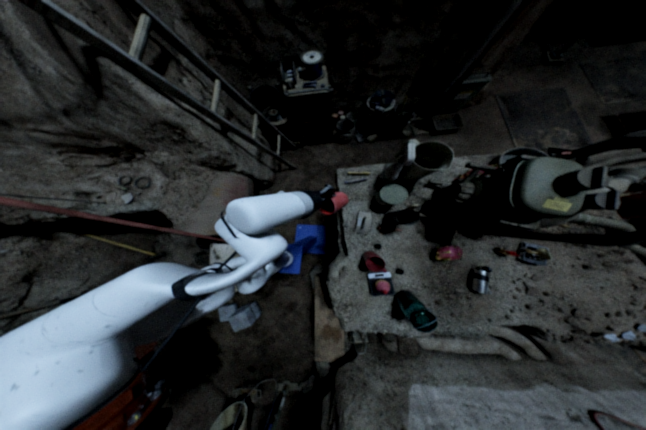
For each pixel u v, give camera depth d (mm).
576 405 689
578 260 558
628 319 477
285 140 1617
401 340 959
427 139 1704
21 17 520
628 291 485
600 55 1765
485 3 932
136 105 684
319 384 1047
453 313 526
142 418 624
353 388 724
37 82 655
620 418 645
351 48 1111
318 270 1139
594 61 1756
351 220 647
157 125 768
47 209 491
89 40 500
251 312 1371
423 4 915
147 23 623
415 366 859
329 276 535
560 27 1873
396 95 1560
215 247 1196
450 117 1684
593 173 259
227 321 1477
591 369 836
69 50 548
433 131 1679
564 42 1829
